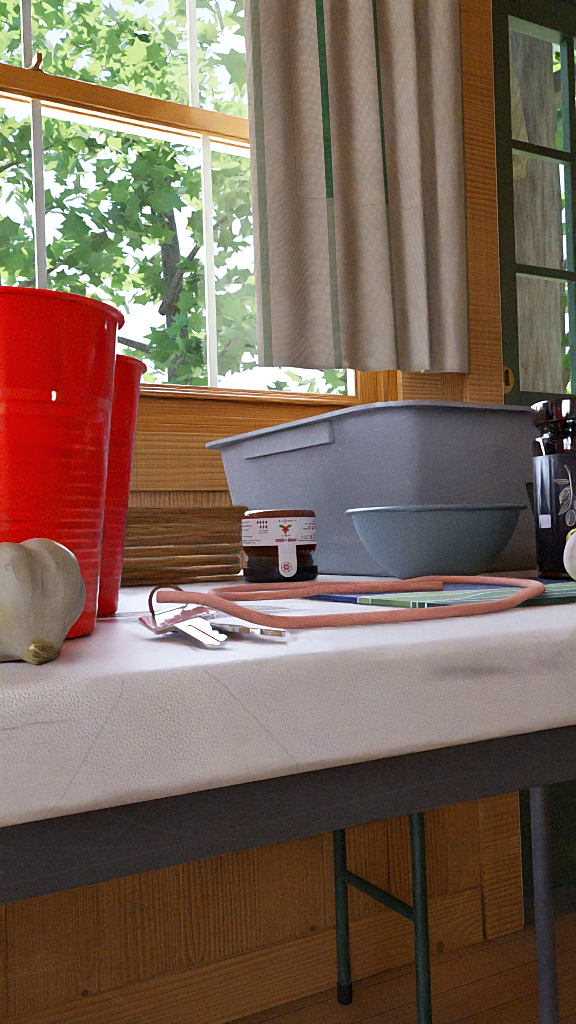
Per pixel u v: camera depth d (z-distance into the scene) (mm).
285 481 935
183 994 1446
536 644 349
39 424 349
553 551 611
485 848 1751
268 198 1478
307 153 1530
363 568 840
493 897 1756
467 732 331
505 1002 1517
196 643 340
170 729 275
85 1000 1370
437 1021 1465
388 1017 1481
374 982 1596
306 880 1575
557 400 608
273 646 322
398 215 1627
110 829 287
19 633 286
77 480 361
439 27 1650
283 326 1485
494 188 1817
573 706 357
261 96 1476
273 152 1480
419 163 1606
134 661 294
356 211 1582
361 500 824
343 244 1546
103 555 468
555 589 525
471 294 1779
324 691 302
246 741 287
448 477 803
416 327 1618
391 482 791
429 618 400
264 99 1477
